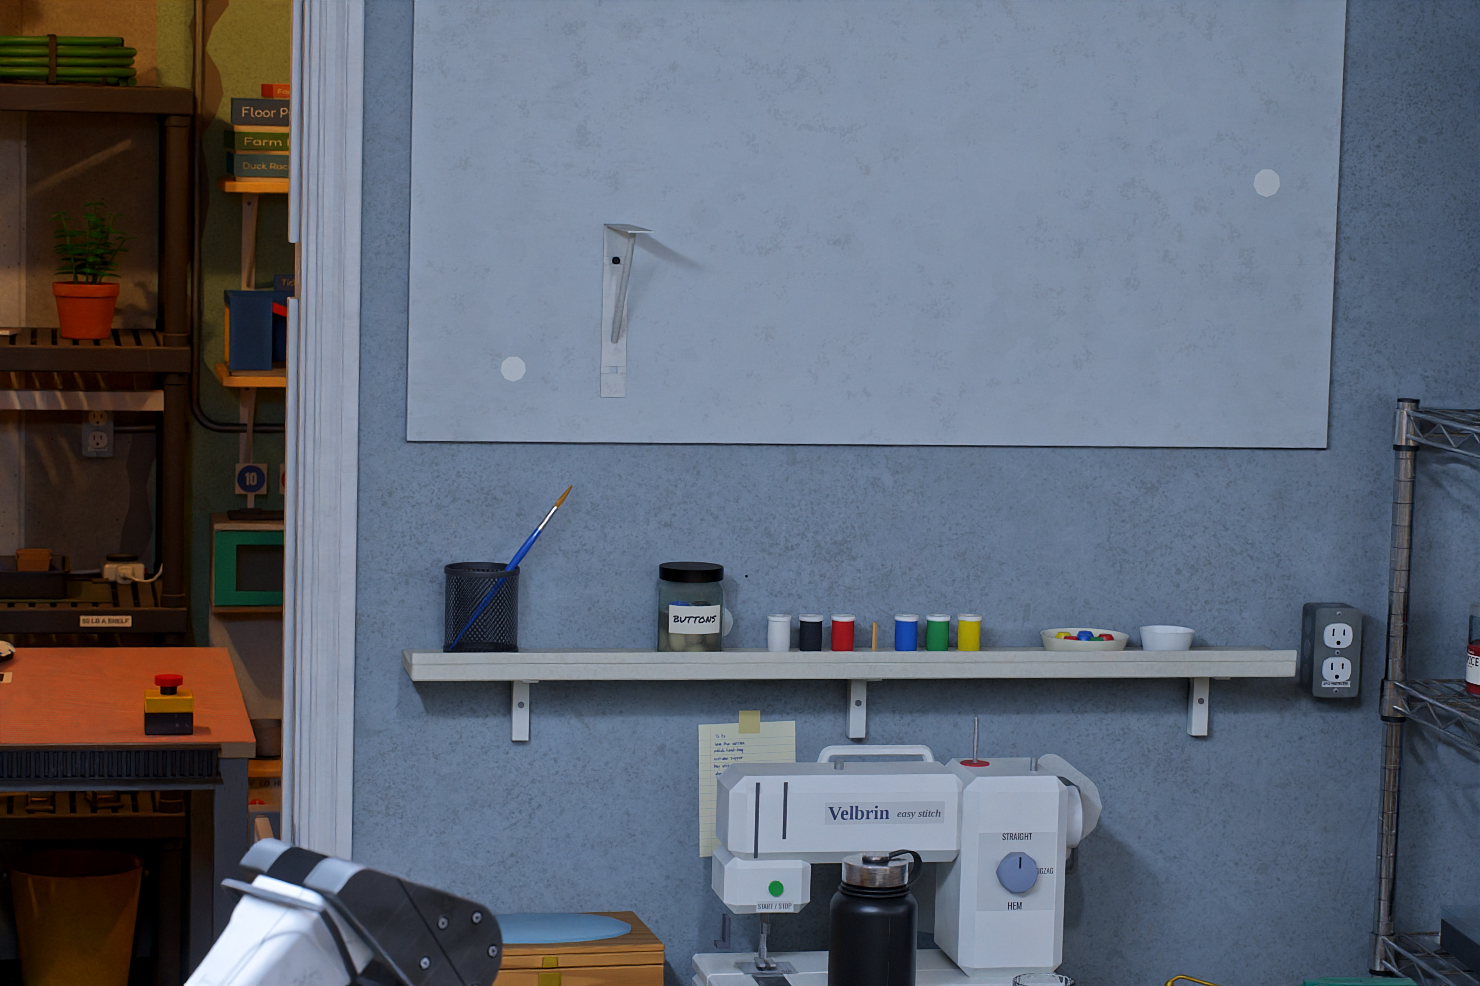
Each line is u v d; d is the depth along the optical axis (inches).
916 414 160.51
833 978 148.53
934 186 159.51
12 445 262.19
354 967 77.18
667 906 161.45
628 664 155.49
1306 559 165.16
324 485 156.13
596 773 160.17
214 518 261.95
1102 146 160.71
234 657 266.24
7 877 265.61
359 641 157.57
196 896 235.75
